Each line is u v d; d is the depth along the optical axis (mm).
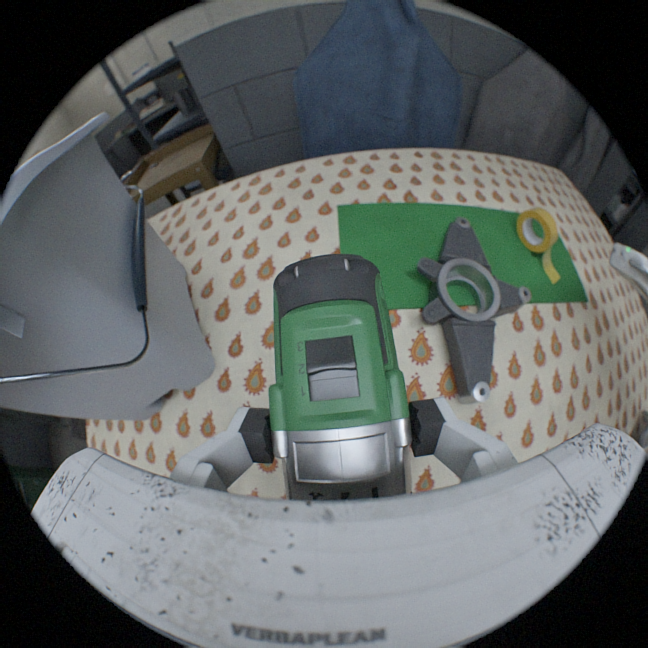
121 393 210
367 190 416
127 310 159
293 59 318
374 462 68
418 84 374
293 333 87
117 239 173
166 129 673
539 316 285
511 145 488
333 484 65
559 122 308
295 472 71
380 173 434
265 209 433
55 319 89
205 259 410
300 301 93
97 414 204
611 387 203
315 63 327
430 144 579
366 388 77
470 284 300
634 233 677
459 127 509
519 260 319
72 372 97
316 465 70
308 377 81
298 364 83
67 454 1089
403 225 369
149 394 255
